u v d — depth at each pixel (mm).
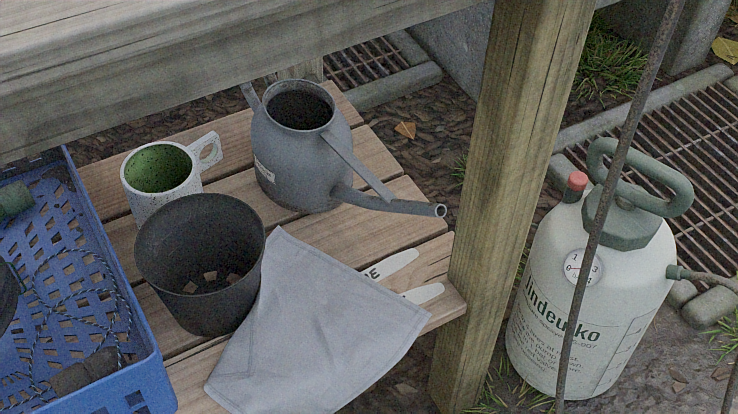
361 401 1079
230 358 773
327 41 471
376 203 821
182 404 763
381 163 982
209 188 948
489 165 685
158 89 431
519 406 1079
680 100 1475
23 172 948
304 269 871
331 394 799
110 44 345
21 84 336
